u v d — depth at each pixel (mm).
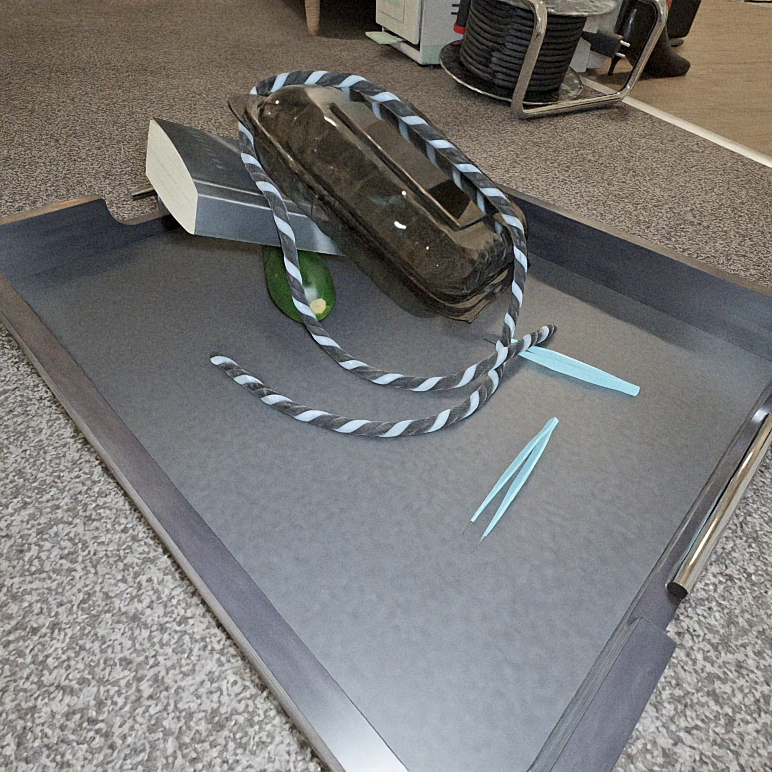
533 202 482
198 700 222
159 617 246
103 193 586
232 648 238
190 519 220
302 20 1508
